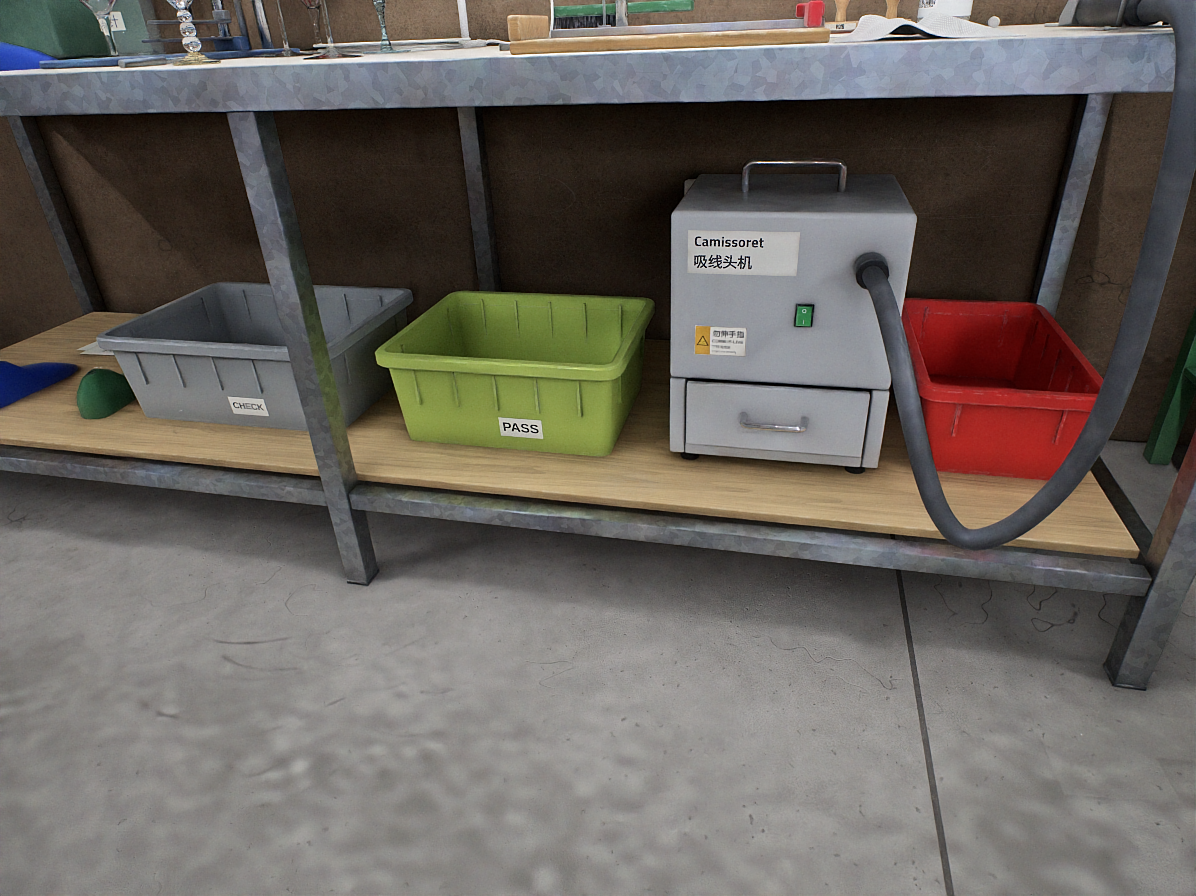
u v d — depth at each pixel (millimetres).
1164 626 974
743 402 1130
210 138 1773
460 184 1685
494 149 1630
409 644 1161
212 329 1614
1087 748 952
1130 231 1424
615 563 1317
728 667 1094
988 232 1482
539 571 1305
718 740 984
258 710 1058
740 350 1100
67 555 1400
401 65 858
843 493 1123
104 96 963
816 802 901
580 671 1099
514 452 1270
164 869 858
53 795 949
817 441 1132
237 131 944
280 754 991
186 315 1546
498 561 1334
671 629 1168
